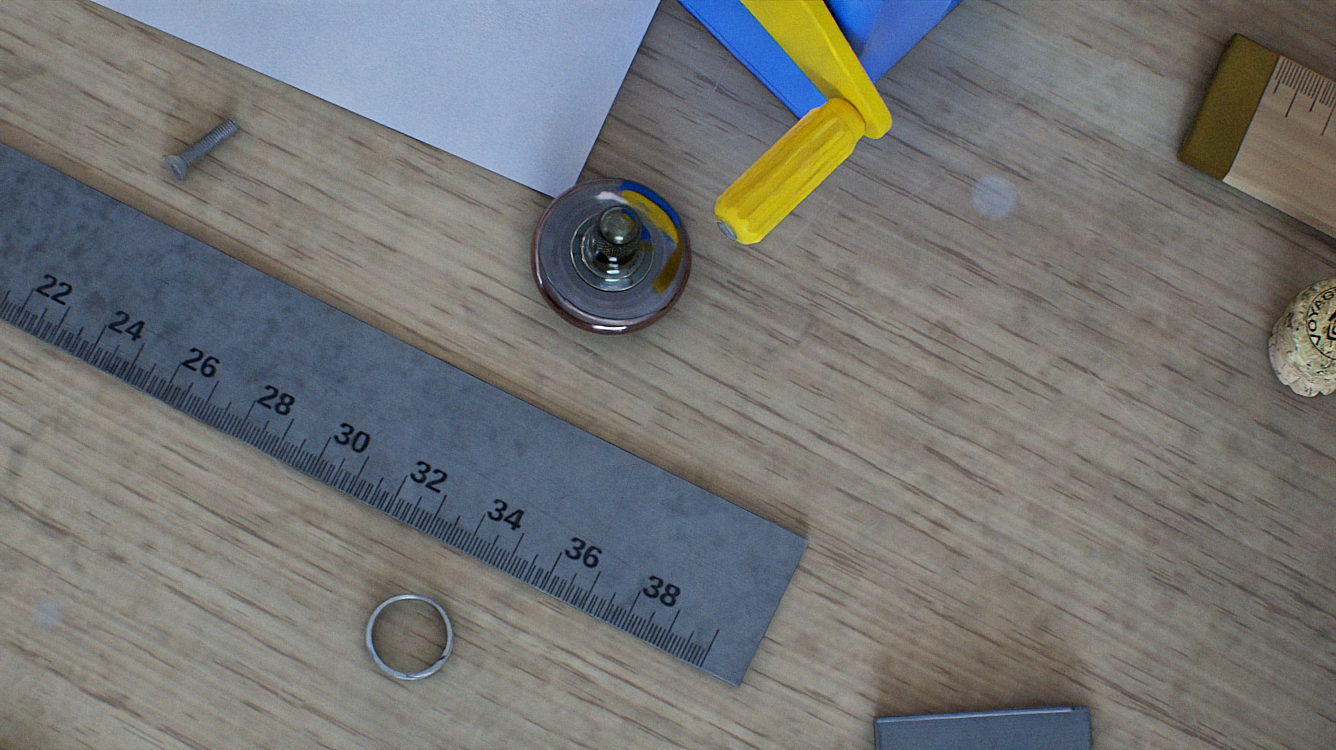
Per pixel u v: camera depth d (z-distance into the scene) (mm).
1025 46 641
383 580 606
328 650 602
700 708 603
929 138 635
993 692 607
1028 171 634
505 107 631
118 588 602
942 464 618
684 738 601
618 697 603
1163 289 630
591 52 635
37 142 624
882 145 634
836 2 556
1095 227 632
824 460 617
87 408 611
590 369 619
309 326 616
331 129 628
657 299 613
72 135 625
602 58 634
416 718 599
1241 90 634
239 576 604
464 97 631
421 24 634
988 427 620
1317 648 613
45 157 624
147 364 612
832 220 629
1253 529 618
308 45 632
